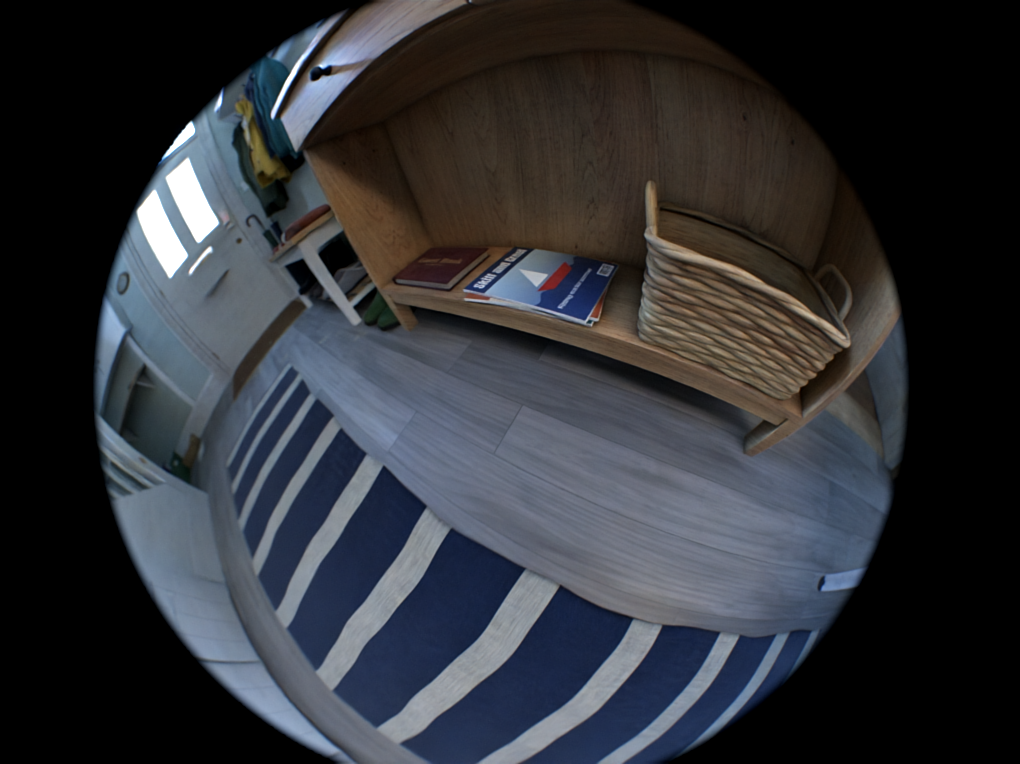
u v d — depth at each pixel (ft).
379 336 2.573
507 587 1.045
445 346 2.202
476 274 1.731
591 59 0.347
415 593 1.077
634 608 0.819
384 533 1.330
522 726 0.399
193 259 1.746
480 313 1.595
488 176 1.384
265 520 1.472
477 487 1.433
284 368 2.884
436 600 1.042
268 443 2.056
